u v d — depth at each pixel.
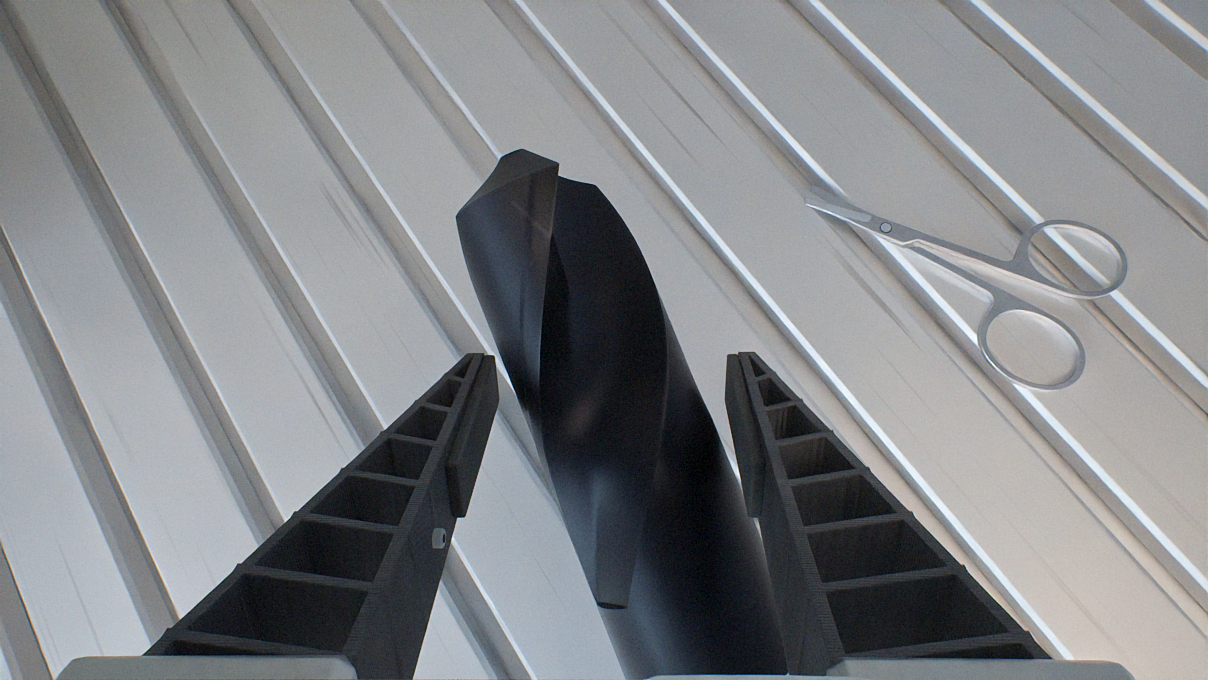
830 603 0.081
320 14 0.281
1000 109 0.238
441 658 0.211
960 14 0.260
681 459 0.116
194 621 0.078
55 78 0.287
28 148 0.279
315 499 0.096
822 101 0.246
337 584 0.082
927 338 0.220
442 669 0.210
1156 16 0.244
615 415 0.121
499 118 0.259
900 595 0.082
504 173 0.121
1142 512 0.201
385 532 0.090
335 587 0.082
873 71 0.252
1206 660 0.189
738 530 0.118
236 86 0.276
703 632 0.113
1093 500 0.214
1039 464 0.207
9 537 0.237
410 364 0.237
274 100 0.273
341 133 0.267
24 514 0.238
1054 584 0.198
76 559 0.232
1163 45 0.248
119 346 0.251
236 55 0.280
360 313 0.244
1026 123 0.236
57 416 0.248
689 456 0.116
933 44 0.247
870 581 0.081
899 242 0.227
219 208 0.262
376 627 0.079
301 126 0.268
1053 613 0.196
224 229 0.260
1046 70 0.242
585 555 0.123
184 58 0.283
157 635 0.224
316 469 0.231
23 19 0.298
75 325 0.256
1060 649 0.195
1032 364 0.215
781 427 0.117
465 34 0.271
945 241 0.225
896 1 0.253
